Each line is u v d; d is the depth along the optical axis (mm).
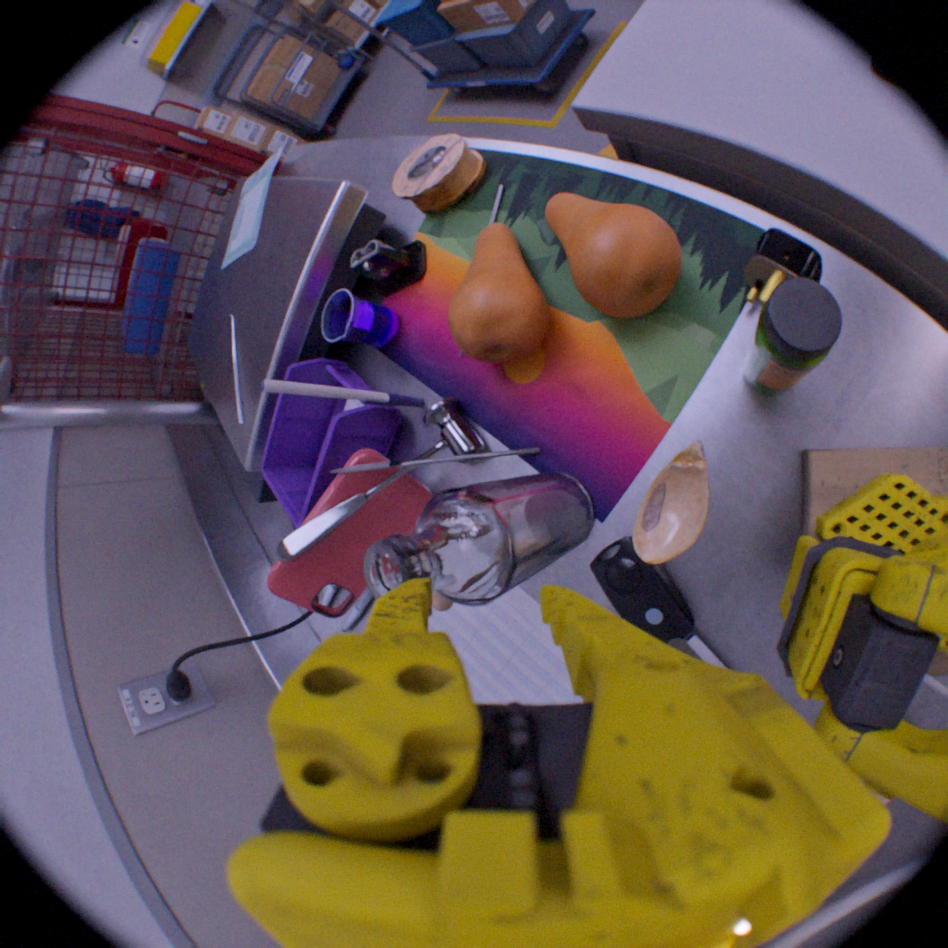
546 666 278
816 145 112
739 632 196
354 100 1698
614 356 230
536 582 279
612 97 179
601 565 234
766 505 185
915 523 114
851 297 138
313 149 434
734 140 143
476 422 297
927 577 50
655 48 147
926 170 70
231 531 541
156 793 230
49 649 256
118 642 333
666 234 155
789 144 123
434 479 327
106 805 182
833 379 154
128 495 515
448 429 281
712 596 206
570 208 192
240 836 247
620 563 226
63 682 242
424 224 311
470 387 297
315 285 310
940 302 109
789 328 99
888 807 111
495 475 292
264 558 537
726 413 195
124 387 669
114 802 191
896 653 55
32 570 300
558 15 693
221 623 456
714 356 194
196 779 272
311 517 283
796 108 110
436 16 705
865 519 128
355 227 306
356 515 296
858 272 131
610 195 214
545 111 1035
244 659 434
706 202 179
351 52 1370
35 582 294
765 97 119
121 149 598
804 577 105
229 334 407
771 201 173
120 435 603
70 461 470
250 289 367
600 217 164
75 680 257
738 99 130
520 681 293
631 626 76
